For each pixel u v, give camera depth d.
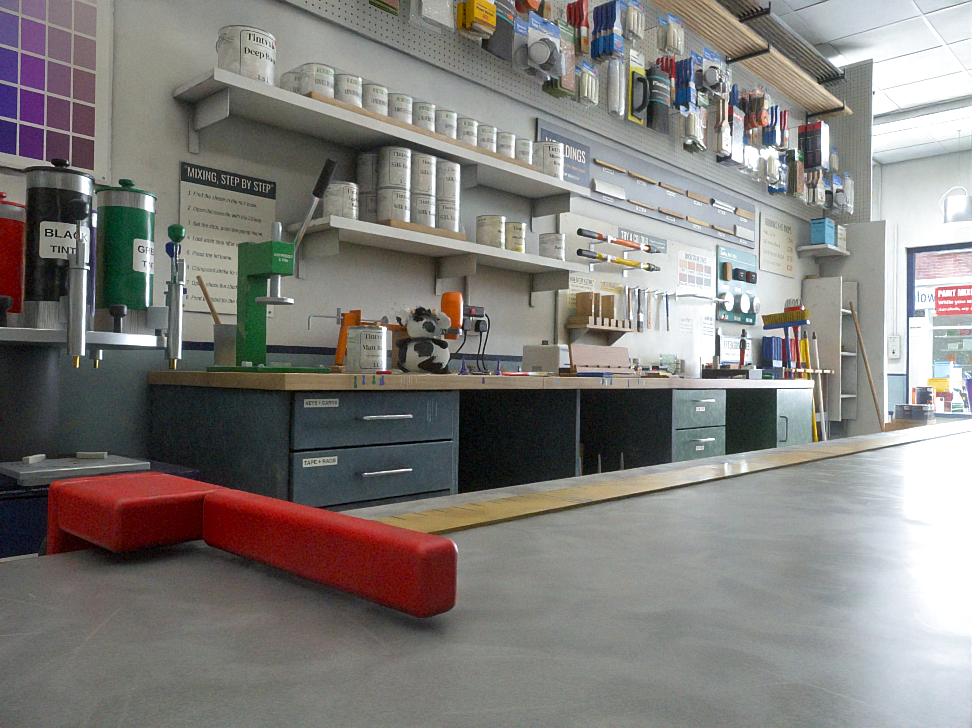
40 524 1.332
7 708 0.120
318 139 2.460
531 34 2.943
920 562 0.225
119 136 2.009
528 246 3.230
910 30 5.174
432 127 2.524
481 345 3.018
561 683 0.132
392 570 0.162
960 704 0.127
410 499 1.881
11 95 1.819
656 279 3.950
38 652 0.143
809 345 5.391
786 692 0.130
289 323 2.381
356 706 0.122
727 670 0.139
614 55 3.276
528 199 3.230
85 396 1.948
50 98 1.879
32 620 0.161
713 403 3.215
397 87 2.702
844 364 5.542
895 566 0.219
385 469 1.808
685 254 4.171
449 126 2.581
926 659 0.147
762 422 3.740
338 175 2.517
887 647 0.153
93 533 0.214
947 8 4.857
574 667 0.139
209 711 0.119
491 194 3.061
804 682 0.134
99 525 0.211
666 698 0.127
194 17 2.159
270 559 0.195
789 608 0.177
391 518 0.271
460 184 2.769
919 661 0.146
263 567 0.207
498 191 3.091
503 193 3.114
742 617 0.170
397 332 2.560
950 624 0.168
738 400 3.827
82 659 0.140
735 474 0.412
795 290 5.360
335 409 1.703
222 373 1.760
